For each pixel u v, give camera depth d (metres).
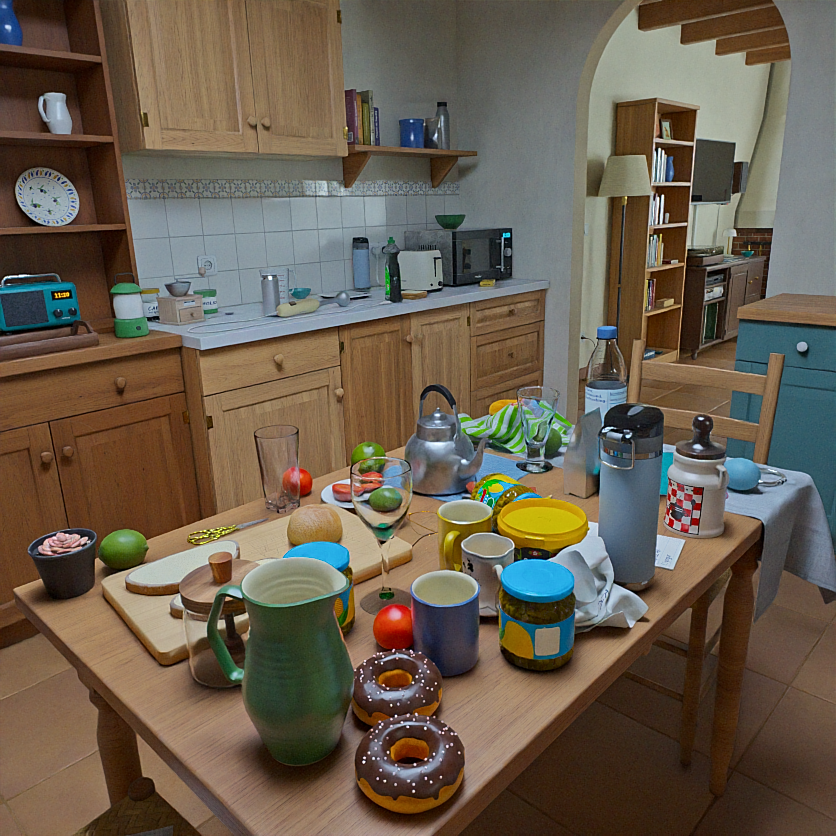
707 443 1.112
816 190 2.744
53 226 2.242
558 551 0.957
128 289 2.272
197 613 0.772
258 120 2.629
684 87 5.694
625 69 4.999
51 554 0.984
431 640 0.797
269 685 0.648
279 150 2.717
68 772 1.690
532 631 0.794
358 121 3.126
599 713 1.831
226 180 2.904
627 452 0.911
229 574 0.803
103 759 1.100
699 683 1.583
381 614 0.859
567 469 1.293
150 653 0.872
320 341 2.656
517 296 3.520
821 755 1.671
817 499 1.365
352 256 3.468
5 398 2.010
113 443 2.266
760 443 1.719
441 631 0.790
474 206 3.900
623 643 0.863
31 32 2.296
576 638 0.876
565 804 1.557
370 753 0.648
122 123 2.415
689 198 5.449
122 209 2.391
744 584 1.407
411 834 0.609
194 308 2.572
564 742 1.736
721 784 1.553
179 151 2.480
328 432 2.777
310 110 2.788
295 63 2.701
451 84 3.765
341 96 2.883
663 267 5.336
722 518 1.131
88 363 2.162
